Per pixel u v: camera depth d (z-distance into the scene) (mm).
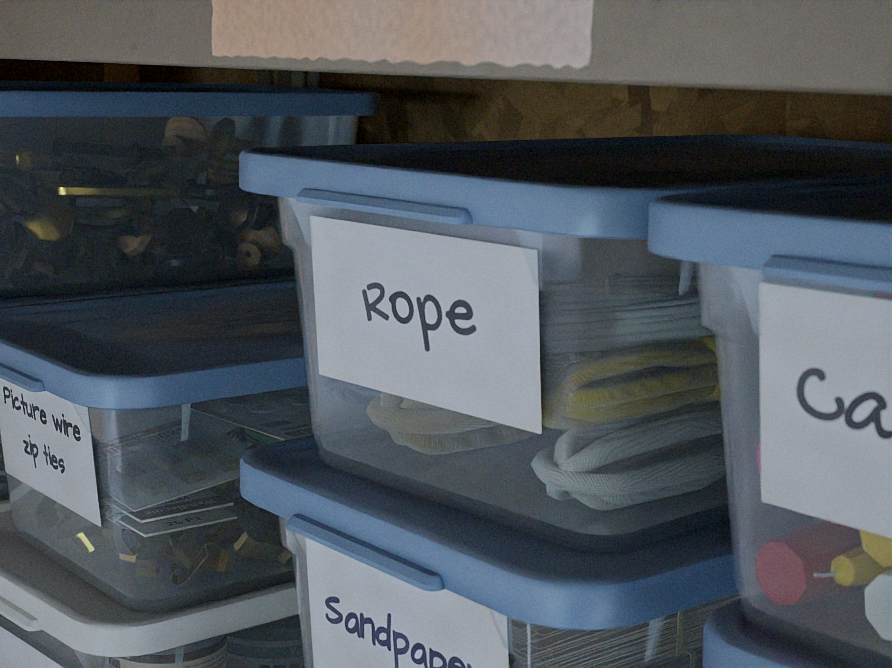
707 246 396
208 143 951
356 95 1000
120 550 775
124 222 990
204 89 1111
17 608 748
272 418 824
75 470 735
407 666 543
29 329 800
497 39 433
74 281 936
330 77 1299
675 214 404
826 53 351
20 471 795
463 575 485
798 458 402
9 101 855
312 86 1271
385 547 517
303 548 585
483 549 499
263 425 731
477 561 480
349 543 526
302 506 554
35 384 709
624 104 1048
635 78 396
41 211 923
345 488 565
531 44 423
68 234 928
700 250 398
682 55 383
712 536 519
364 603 558
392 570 505
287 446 614
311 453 614
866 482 386
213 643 743
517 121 1130
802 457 401
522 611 466
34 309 846
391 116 1242
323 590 578
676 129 1015
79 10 619
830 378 389
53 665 771
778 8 360
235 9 532
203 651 771
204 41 550
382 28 472
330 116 1001
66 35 629
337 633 576
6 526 853
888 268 353
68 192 924
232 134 1011
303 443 619
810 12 353
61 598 744
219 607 730
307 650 602
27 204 901
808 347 393
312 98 979
